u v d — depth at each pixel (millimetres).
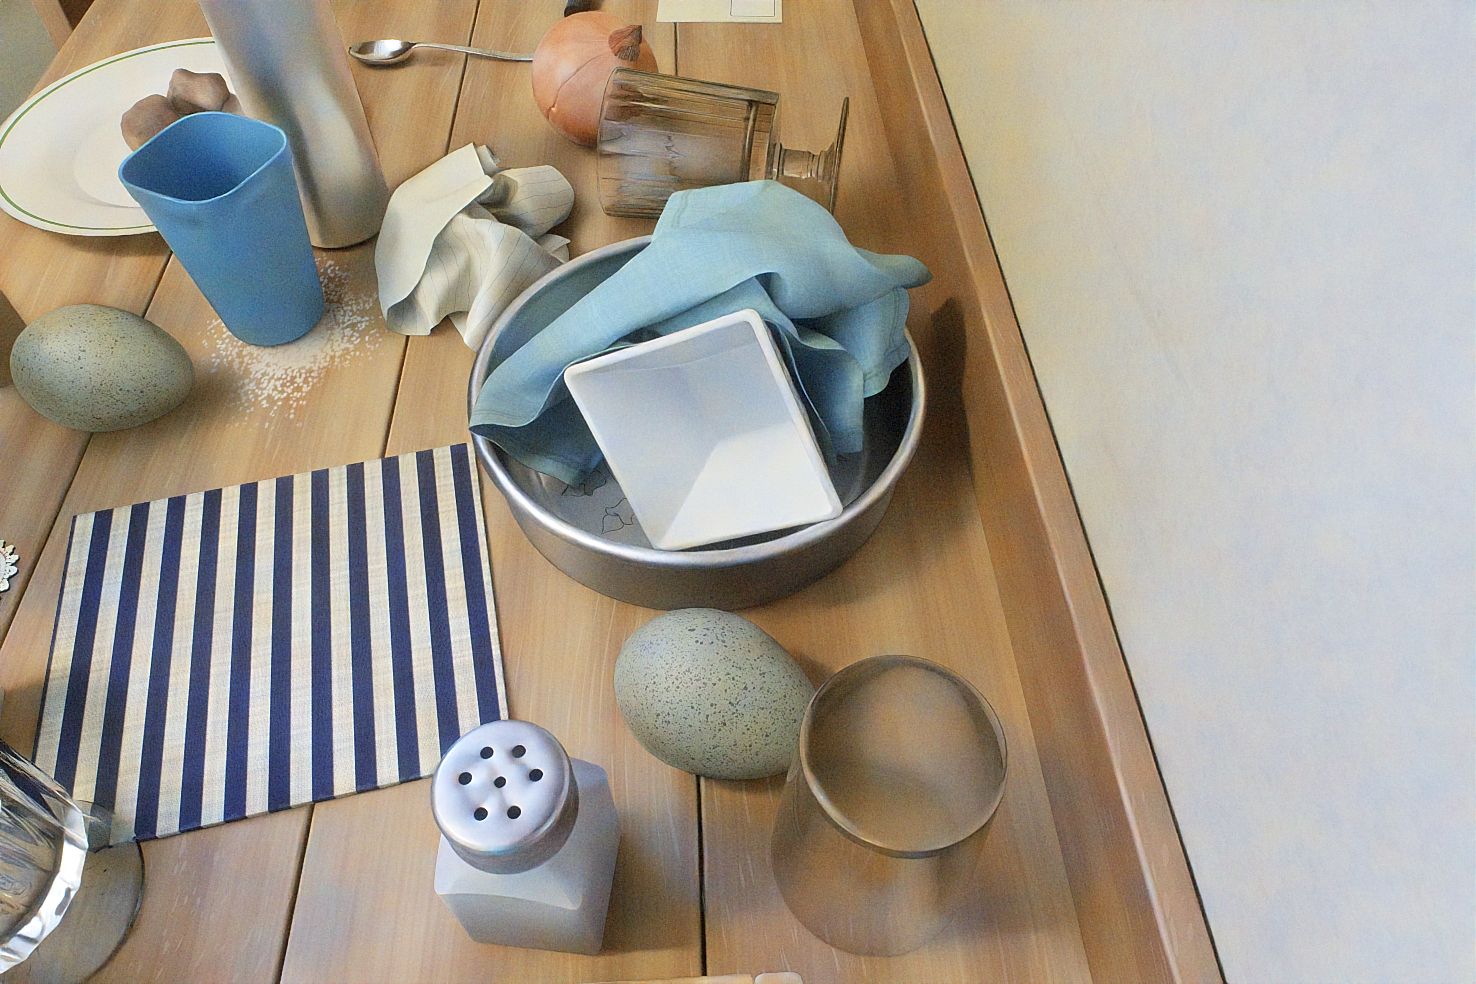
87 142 627
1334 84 219
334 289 552
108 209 572
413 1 747
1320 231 226
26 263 567
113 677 407
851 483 459
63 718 396
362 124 536
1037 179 411
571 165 623
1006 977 343
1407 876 205
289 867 365
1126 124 325
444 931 352
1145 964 297
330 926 352
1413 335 198
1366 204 210
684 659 350
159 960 345
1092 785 335
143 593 431
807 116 656
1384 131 203
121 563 441
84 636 418
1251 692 264
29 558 445
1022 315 438
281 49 477
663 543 433
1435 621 195
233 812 374
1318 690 234
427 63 694
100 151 622
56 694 402
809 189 609
